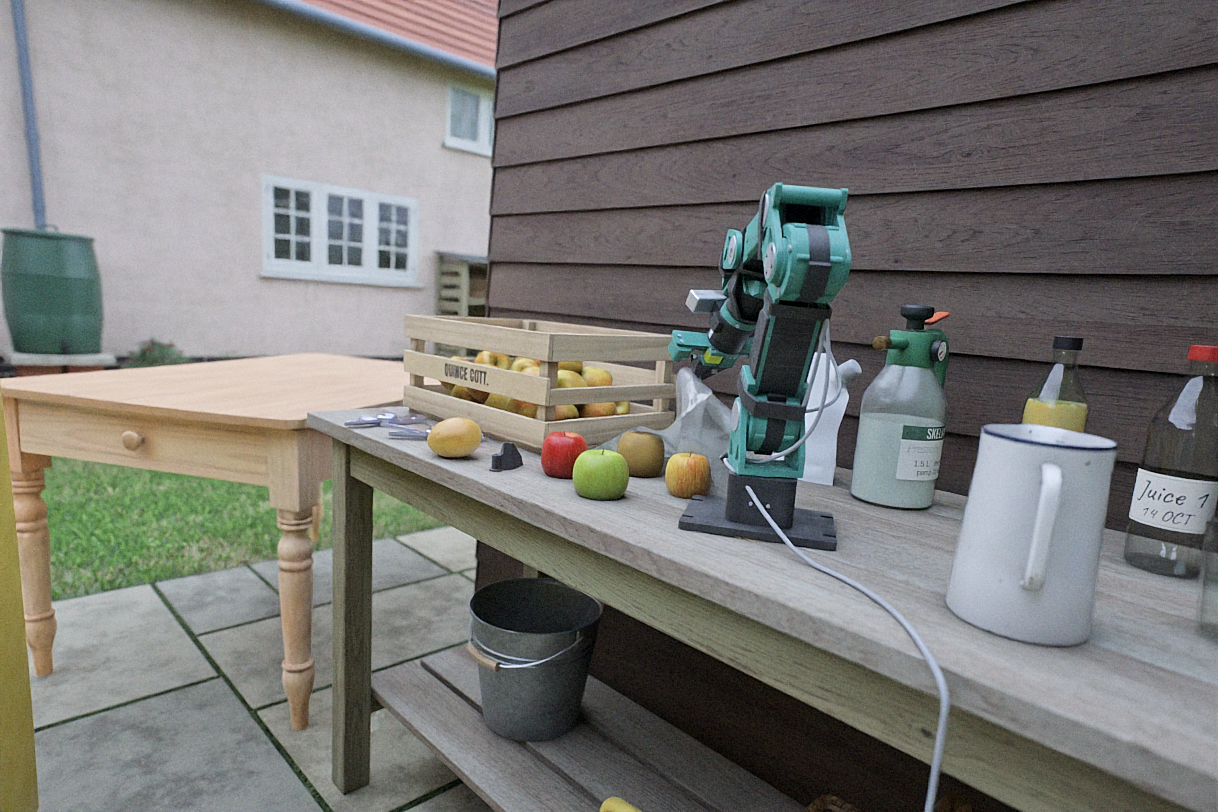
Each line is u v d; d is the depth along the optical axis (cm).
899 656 57.6
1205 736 48.1
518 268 191.5
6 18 528.8
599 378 133.0
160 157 602.4
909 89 115.1
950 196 112.1
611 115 162.9
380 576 262.9
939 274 114.3
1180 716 50.3
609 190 164.5
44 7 541.2
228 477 159.0
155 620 217.7
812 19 126.2
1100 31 97.3
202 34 609.1
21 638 121.6
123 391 170.4
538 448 117.8
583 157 170.7
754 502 83.5
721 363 106.6
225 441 157.8
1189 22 91.1
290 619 162.1
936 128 112.9
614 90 160.9
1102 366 99.0
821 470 111.6
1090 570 59.3
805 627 63.6
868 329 122.7
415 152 757.0
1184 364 92.9
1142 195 95.2
